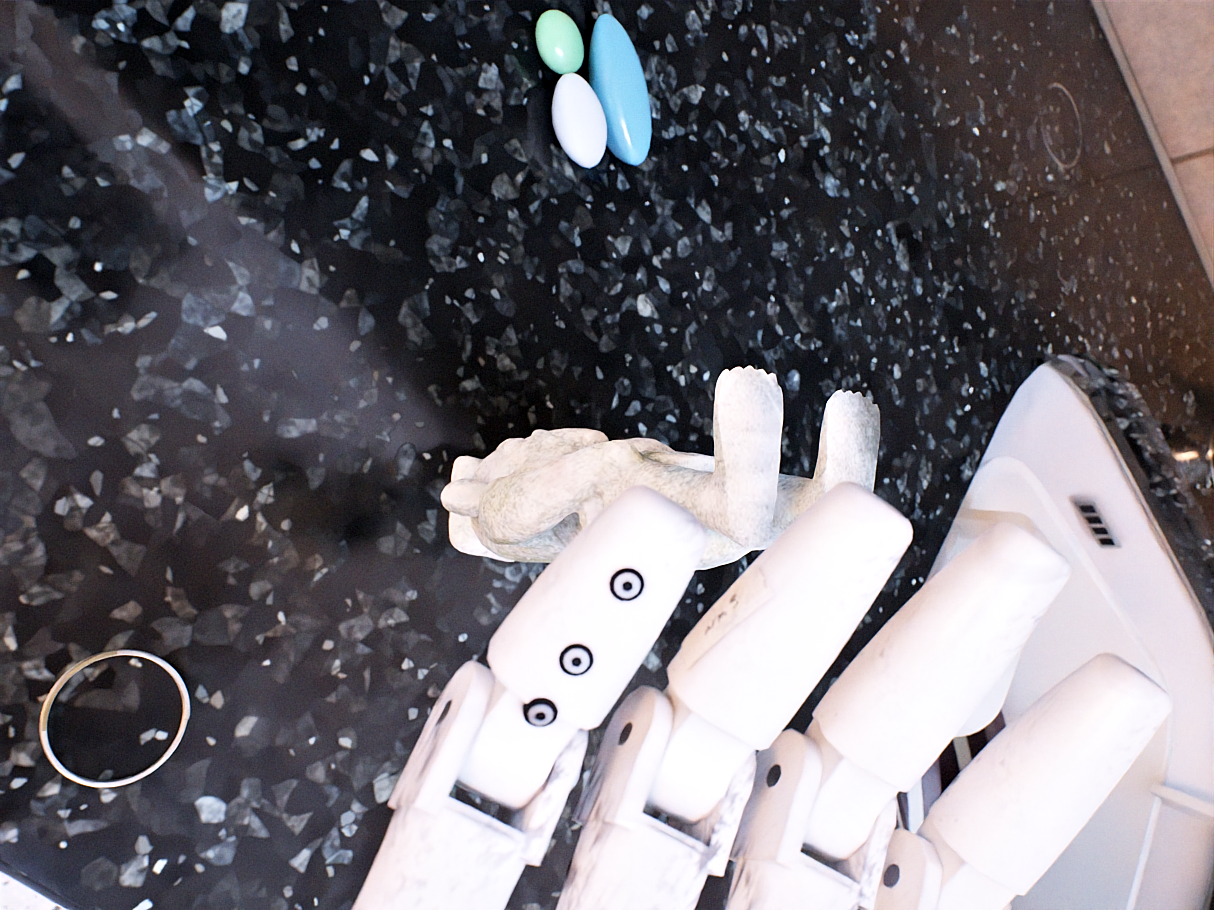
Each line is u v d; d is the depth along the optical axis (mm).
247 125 241
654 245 325
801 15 379
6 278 207
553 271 298
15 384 207
